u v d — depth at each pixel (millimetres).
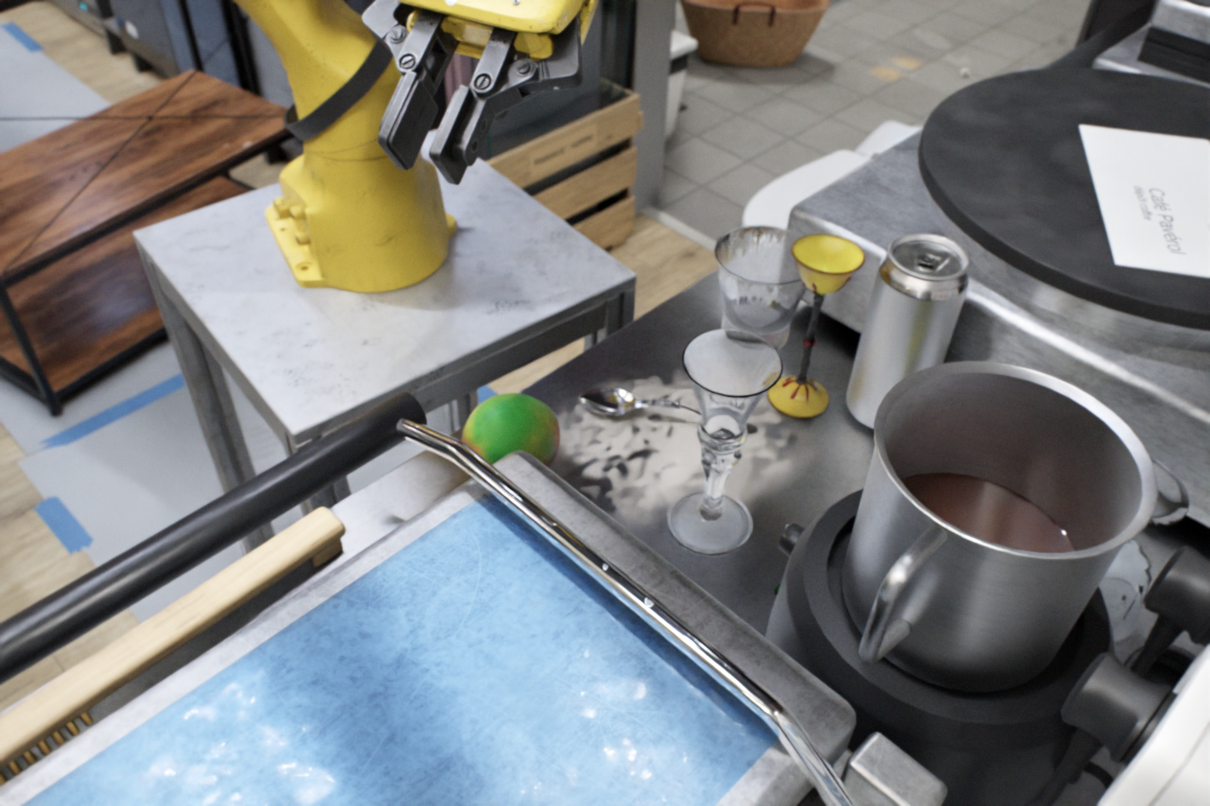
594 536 527
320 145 938
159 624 651
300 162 1022
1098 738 419
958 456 609
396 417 588
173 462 2012
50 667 1672
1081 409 549
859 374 812
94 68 3264
